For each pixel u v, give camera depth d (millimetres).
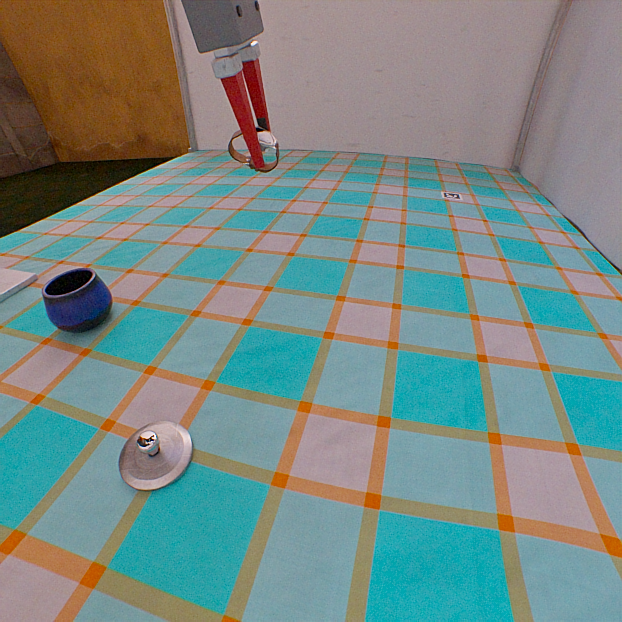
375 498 239
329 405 311
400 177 921
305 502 238
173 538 213
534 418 288
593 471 243
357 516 228
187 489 243
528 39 854
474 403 307
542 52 862
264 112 268
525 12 826
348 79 1046
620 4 600
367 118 1112
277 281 483
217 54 198
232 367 351
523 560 197
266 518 227
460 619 175
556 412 292
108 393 318
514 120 981
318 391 325
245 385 331
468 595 184
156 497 236
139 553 204
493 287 468
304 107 1139
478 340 378
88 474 248
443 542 210
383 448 274
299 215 684
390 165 1035
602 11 665
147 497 236
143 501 233
